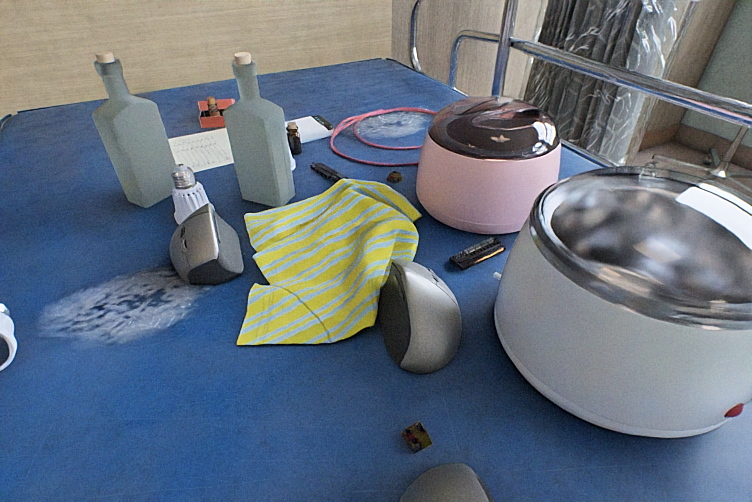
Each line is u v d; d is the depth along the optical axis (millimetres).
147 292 470
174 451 329
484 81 1627
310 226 532
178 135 785
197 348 405
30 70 930
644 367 281
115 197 621
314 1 1099
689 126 2331
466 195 509
